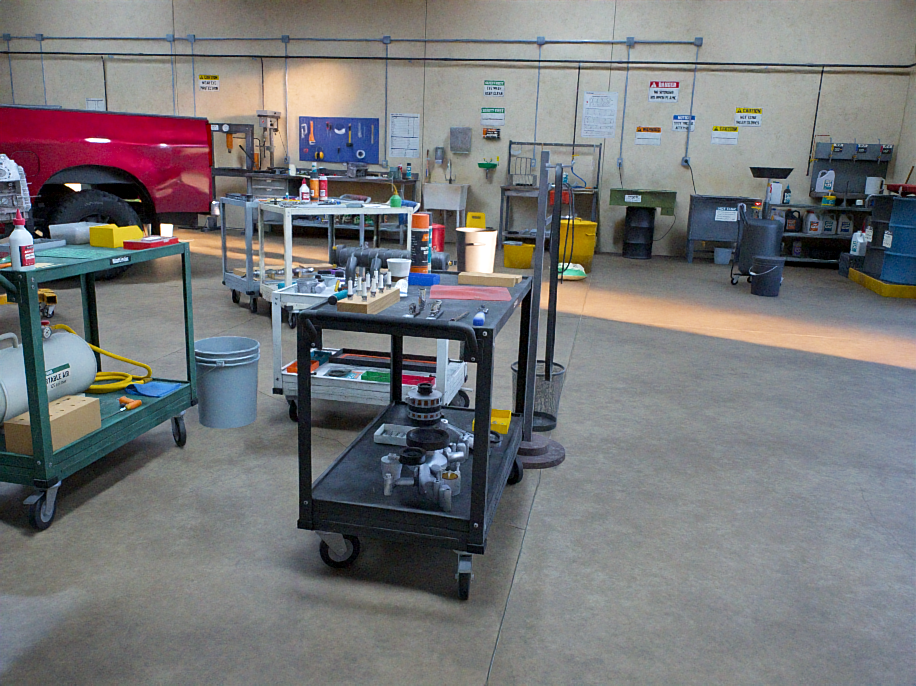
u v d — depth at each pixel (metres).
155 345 4.828
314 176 5.897
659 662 1.939
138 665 1.855
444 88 10.773
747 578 2.351
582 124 10.486
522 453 3.184
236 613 2.077
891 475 3.194
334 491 2.274
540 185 2.996
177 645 1.934
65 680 1.793
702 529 2.657
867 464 3.304
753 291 7.620
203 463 3.054
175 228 11.738
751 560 2.460
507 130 10.720
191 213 7.910
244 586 2.206
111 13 11.566
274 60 11.198
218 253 9.140
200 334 5.155
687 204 10.436
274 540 2.473
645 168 10.446
